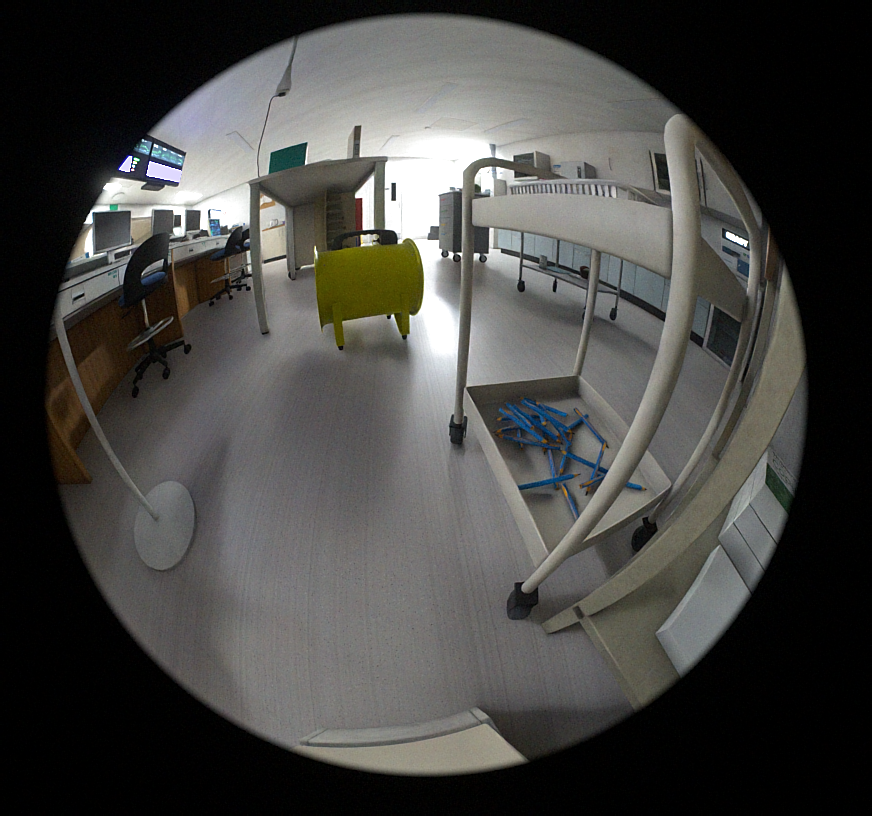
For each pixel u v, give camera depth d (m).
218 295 2.316
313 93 1.230
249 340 1.277
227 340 1.316
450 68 1.009
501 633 0.305
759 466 0.167
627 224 0.122
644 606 0.179
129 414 0.712
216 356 1.147
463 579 0.406
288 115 1.611
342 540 0.467
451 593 0.383
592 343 1.232
